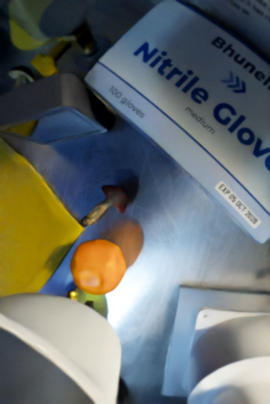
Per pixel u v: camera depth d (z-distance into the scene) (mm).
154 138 179
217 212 235
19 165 277
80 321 80
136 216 253
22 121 179
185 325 240
